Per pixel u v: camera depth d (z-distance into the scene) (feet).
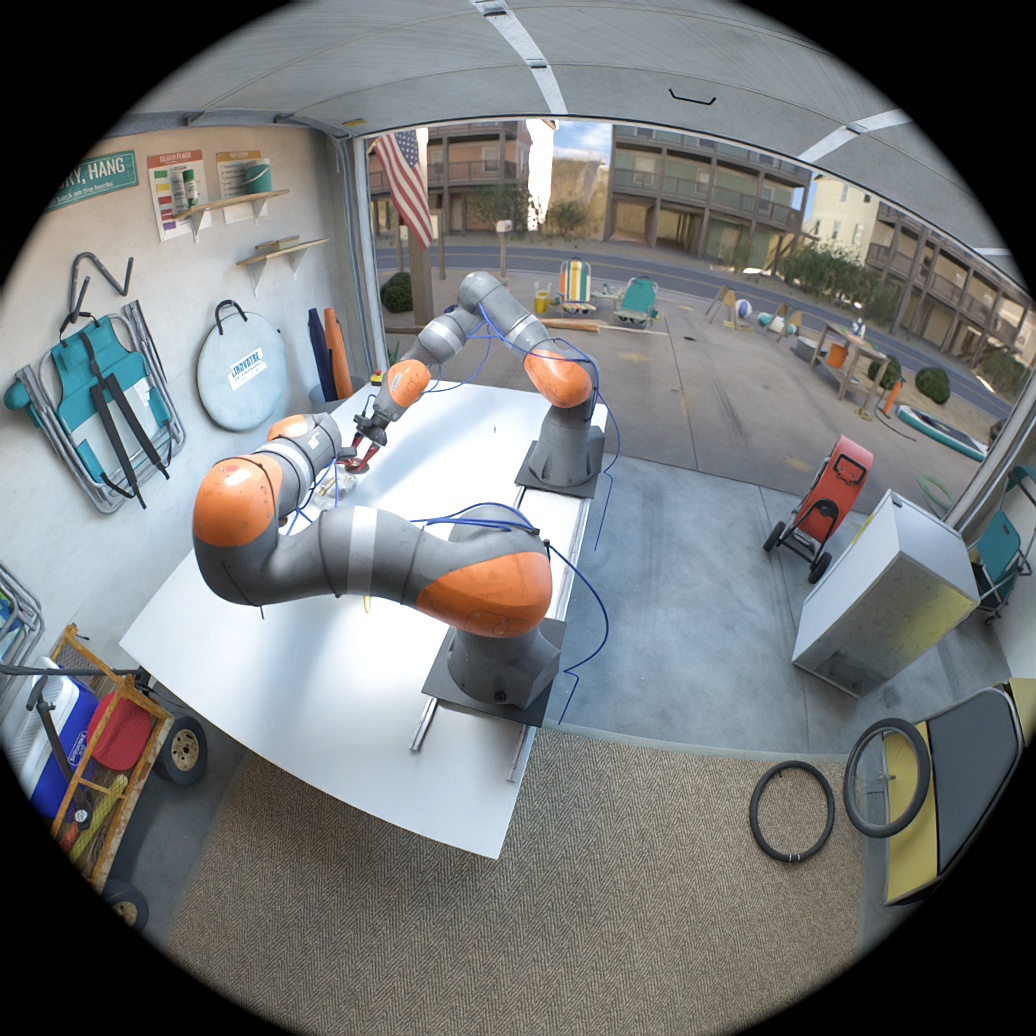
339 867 3.223
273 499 1.663
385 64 2.480
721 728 4.615
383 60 2.361
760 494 8.324
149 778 3.411
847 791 3.513
